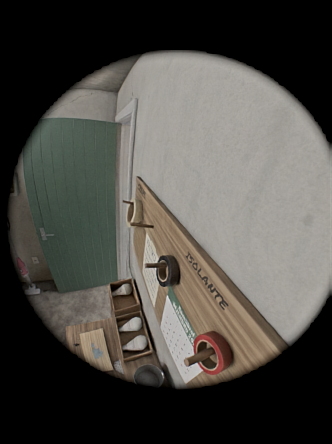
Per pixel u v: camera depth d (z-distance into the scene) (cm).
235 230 17.9
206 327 21.5
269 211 13.9
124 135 133.8
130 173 70.8
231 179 18.0
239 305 15.8
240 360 15.3
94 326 89.3
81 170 127.7
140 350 56.5
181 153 28.3
